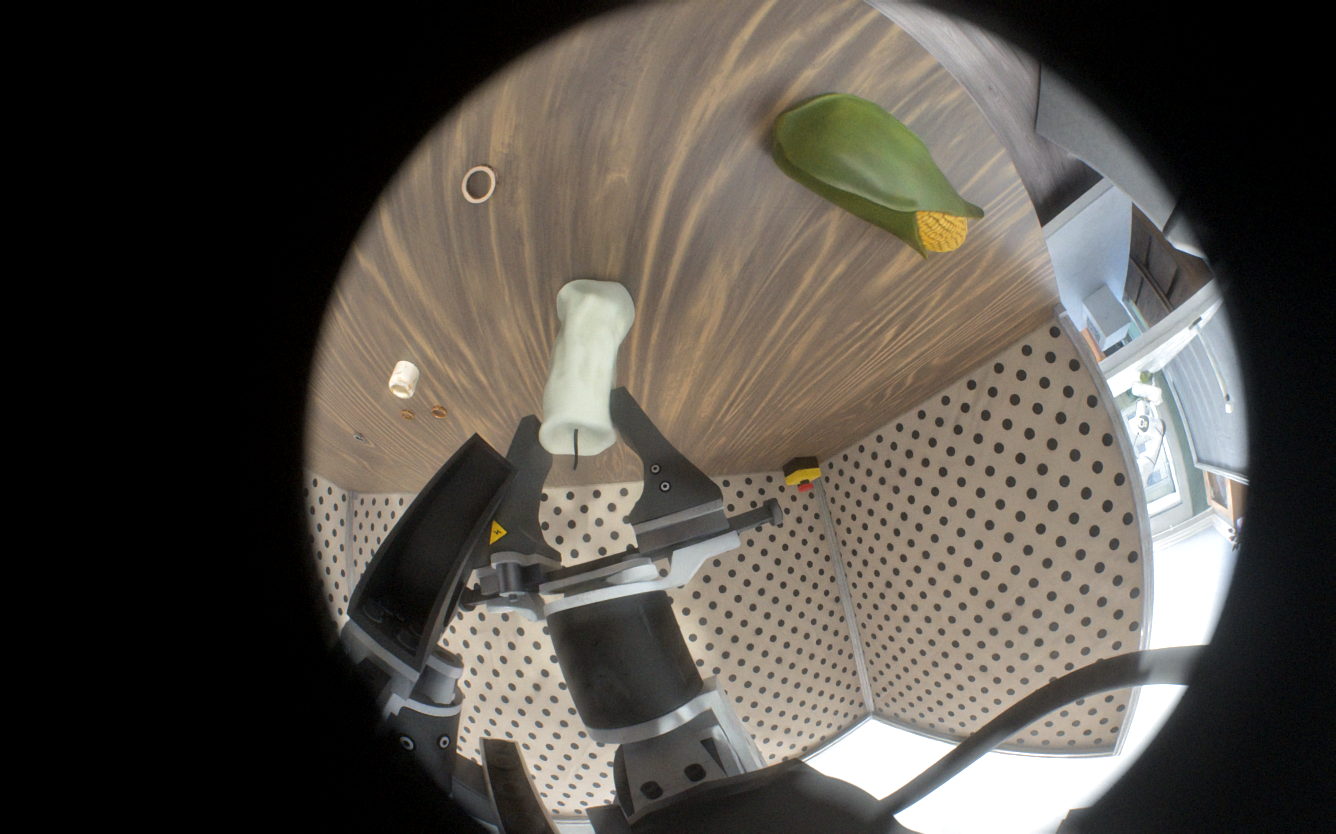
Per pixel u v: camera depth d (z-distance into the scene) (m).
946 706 0.398
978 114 0.051
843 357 0.314
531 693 0.276
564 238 0.104
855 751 1.132
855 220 0.145
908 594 0.541
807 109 0.053
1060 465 0.285
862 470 0.667
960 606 0.427
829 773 0.969
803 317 0.237
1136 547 0.155
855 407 0.469
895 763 0.900
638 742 0.057
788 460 0.698
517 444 0.105
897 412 0.541
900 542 0.569
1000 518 0.377
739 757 0.063
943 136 0.075
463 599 0.066
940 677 0.433
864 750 1.117
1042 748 0.160
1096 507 0.228
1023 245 0.152
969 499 0.432
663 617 0.089
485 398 0.189
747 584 0.608
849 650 0.652
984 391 0.398
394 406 0.108
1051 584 0.279
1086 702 0.138
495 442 0.263
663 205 0.111
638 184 0.093
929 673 0.459
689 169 0.094
